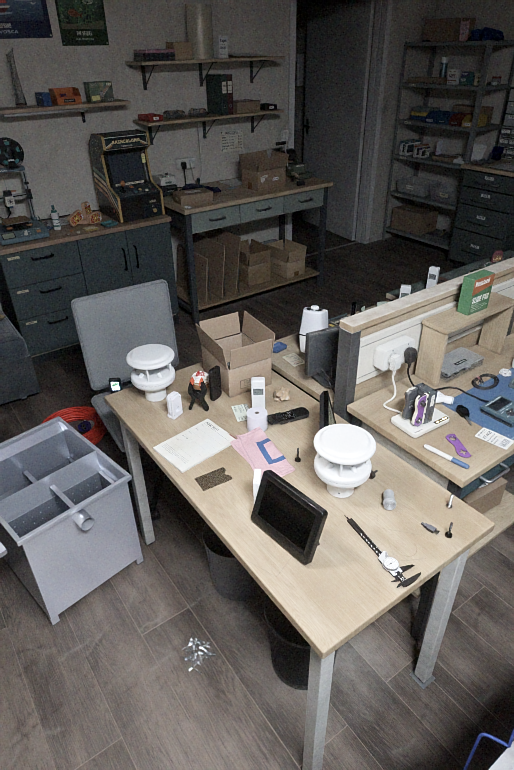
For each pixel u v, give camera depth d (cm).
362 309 235.0
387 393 176.9
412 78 472.1
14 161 307.4
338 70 502.3
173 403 170.6
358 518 136.2
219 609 197.8
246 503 141.4
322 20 502.1
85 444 208.9
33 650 185.7
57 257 324.1
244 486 146.8
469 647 183.8
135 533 206.9
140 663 181.1
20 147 306.1
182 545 223.4
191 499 143.2
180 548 222.1
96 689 174.1
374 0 437.2
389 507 137.6
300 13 548.3
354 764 154.7
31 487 188.7
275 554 127.1
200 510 140.0
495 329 195.0
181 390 188.0
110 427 218.3
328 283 461.7
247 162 381.0
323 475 136.3
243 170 389.3
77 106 322.9
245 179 391.2
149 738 161.5
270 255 421.4
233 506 140.5
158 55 335.1
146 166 352.1
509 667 177.7
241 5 371.9
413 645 184.8
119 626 192.8
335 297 436.2
